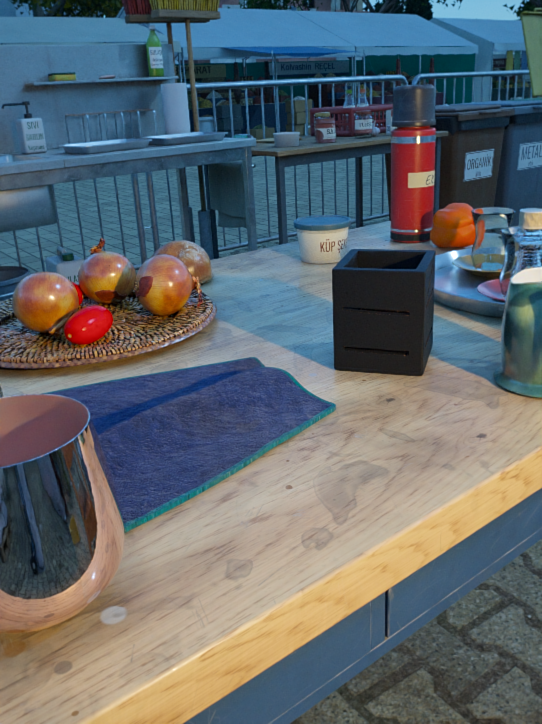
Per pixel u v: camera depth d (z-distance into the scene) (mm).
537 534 660
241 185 3039
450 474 505
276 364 726
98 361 728
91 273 902
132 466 530
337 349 693
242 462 529
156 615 384
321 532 448
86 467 353
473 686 1269
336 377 685
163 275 840
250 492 497
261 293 982
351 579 422
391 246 1223
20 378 726
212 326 855
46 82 2711
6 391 695
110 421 608
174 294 846
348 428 582
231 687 378
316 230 1097
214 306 884
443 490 486
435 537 470
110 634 372
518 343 615
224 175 3124
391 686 1281
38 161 2299
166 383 682
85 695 334
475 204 3884
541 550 1623
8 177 2264
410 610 546
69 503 343
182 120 3006
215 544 442
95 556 359
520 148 4049
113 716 330
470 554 584
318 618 411
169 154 2586
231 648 370
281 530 452
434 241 1184
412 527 450
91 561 357
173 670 348
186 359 753
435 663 1323
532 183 4230
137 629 374
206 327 853
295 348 768
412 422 586
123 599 397
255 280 1052
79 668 350
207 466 526
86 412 385
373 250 730
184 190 3294
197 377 693
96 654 358
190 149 2635
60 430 413
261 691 455
